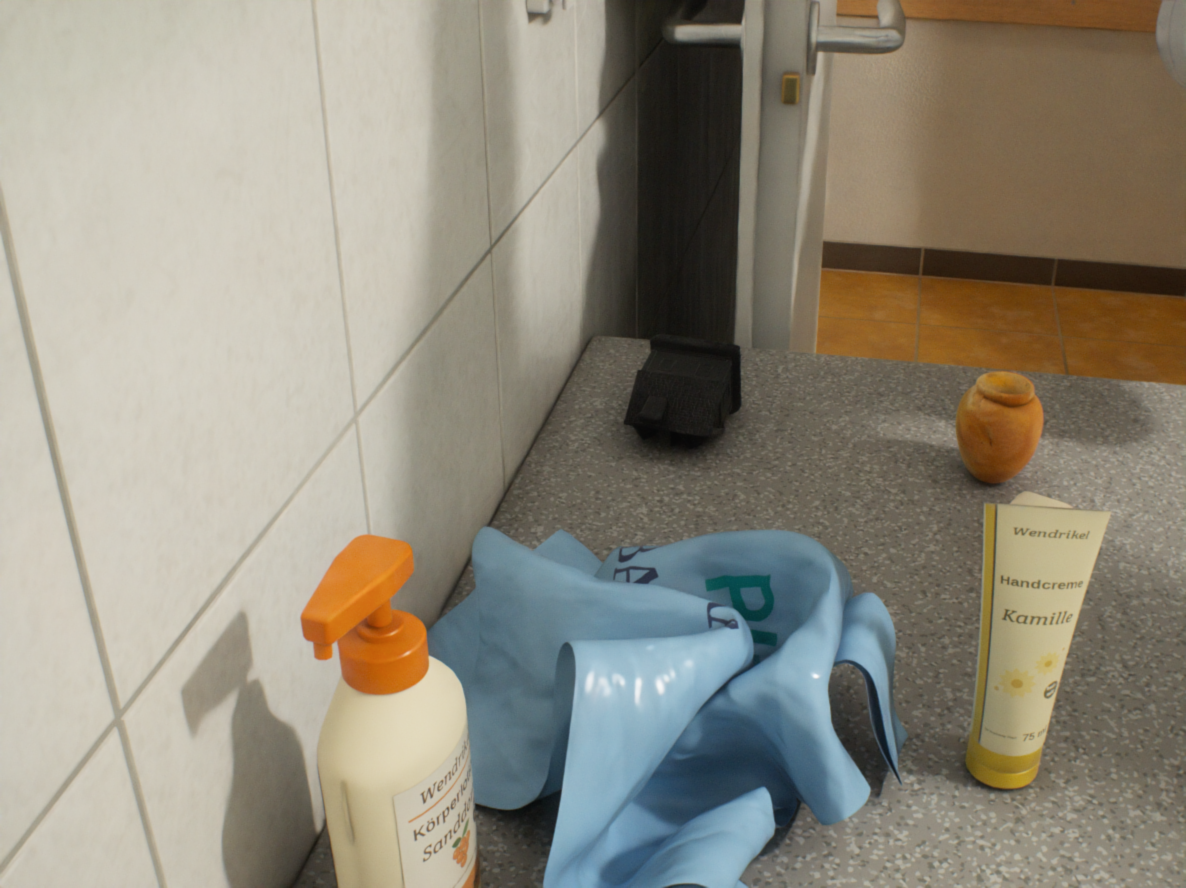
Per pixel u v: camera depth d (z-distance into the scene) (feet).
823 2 4.059
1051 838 1.871
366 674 1.504
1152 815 1.903
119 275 1.286
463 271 2.325
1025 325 10.161
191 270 1.420
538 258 2.799
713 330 5.644
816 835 1.889
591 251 3.274
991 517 1.795
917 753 2.031
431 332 2.193
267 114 1.552
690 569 1.987
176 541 1.445
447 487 2.353
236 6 1.451
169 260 1.374
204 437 1.485
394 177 1.966
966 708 2.118
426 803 1.560
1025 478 2.724
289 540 1.731
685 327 4.873
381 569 1.454
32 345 1.167
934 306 10.476
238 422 1.561
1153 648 2.238
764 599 1.999
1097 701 2.124
